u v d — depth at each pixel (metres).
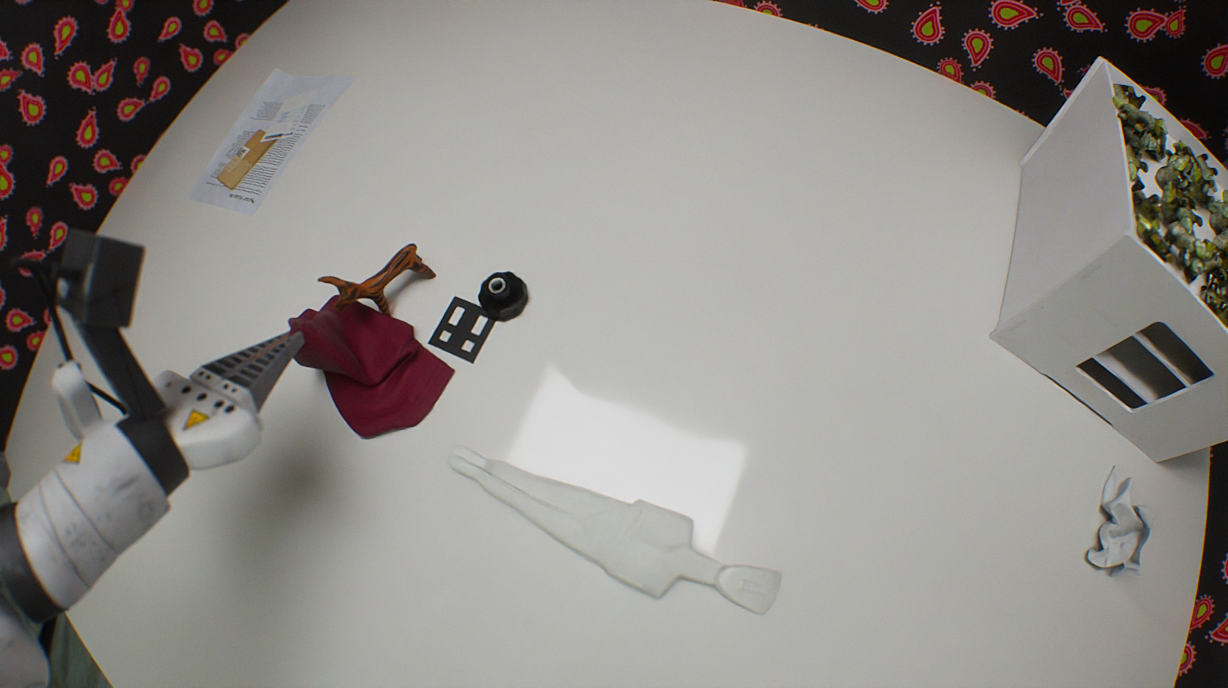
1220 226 0.248
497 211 0.516
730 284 0.469
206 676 0.348
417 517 0.408
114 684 0.330
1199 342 0.233
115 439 0.191
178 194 0.595
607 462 0.418
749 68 0.581
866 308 0.453
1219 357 0.220
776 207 0.498
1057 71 0.453
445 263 0.497
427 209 0.525
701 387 0.436
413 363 0.458
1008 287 0.441
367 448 0.433
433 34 0.657
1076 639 0.315
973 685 0.320
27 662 0.093
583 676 0.356
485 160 0.544
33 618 0.114
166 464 0.221
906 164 0.515
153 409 0.222
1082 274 0.294
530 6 0.664
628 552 0.367
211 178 0.594
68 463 0.164
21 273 0.451
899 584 0.363
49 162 0.445
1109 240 0.265
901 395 0.421
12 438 0.462
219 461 0.248
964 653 0.332
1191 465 0.353
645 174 0.522
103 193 0.589
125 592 0.377
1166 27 0.278
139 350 0.495
